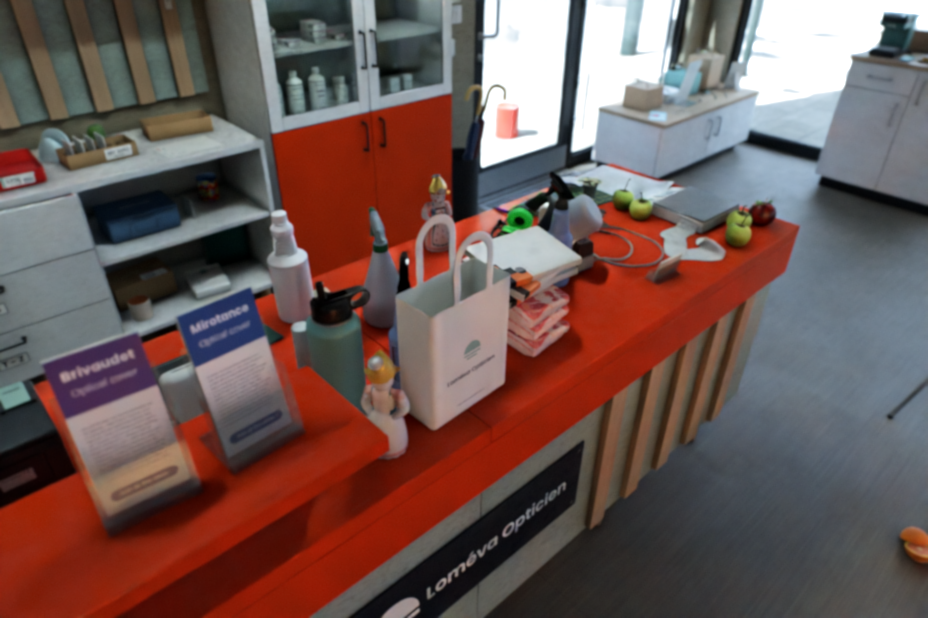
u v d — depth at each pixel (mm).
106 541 757
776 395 2651
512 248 1368
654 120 4290
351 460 873
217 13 2539
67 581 713
